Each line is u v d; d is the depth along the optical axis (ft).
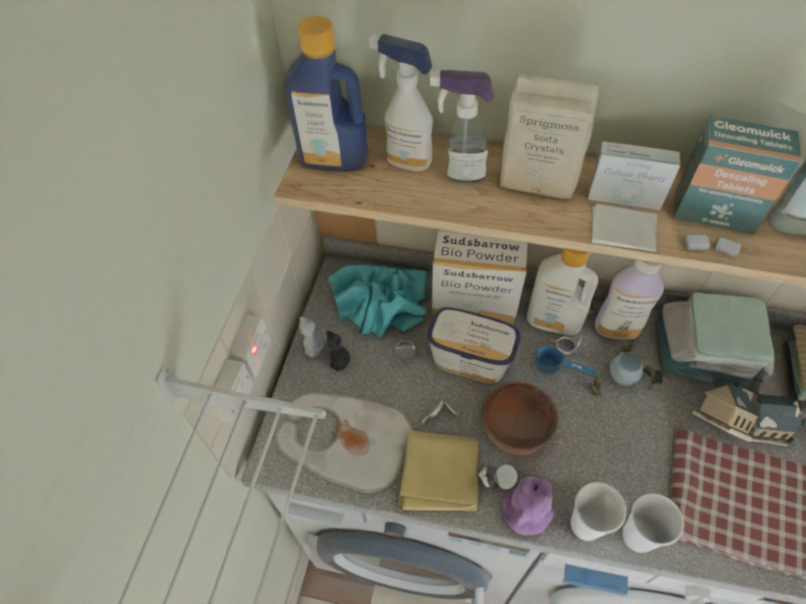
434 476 3.978
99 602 2.721
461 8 3.225
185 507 3.454
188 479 3.435
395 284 4.699
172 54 2.586
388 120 3.490
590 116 3.060
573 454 4.112
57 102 1.986
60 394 2.246
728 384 3.925
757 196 3.184
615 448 4.129
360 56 3.599
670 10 2.990
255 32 3.319
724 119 3.135
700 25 3.015
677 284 4.580
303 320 4.357
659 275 4.106
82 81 2.083
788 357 4.450
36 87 1.886
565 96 3.084
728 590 3.891
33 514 2.198
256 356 3.830
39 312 2.070
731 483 3.952
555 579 4.635
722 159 3.072
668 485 3.975
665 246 3.352
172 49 2.579
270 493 4.337
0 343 1.919
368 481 4.016
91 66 2.113
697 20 2.999
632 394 4.356
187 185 2.900
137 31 2.327
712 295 4.348
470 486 3.933
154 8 2.405
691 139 3.557
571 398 4.349
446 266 4.237
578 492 3.588
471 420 4.269
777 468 4.000
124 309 2.563
